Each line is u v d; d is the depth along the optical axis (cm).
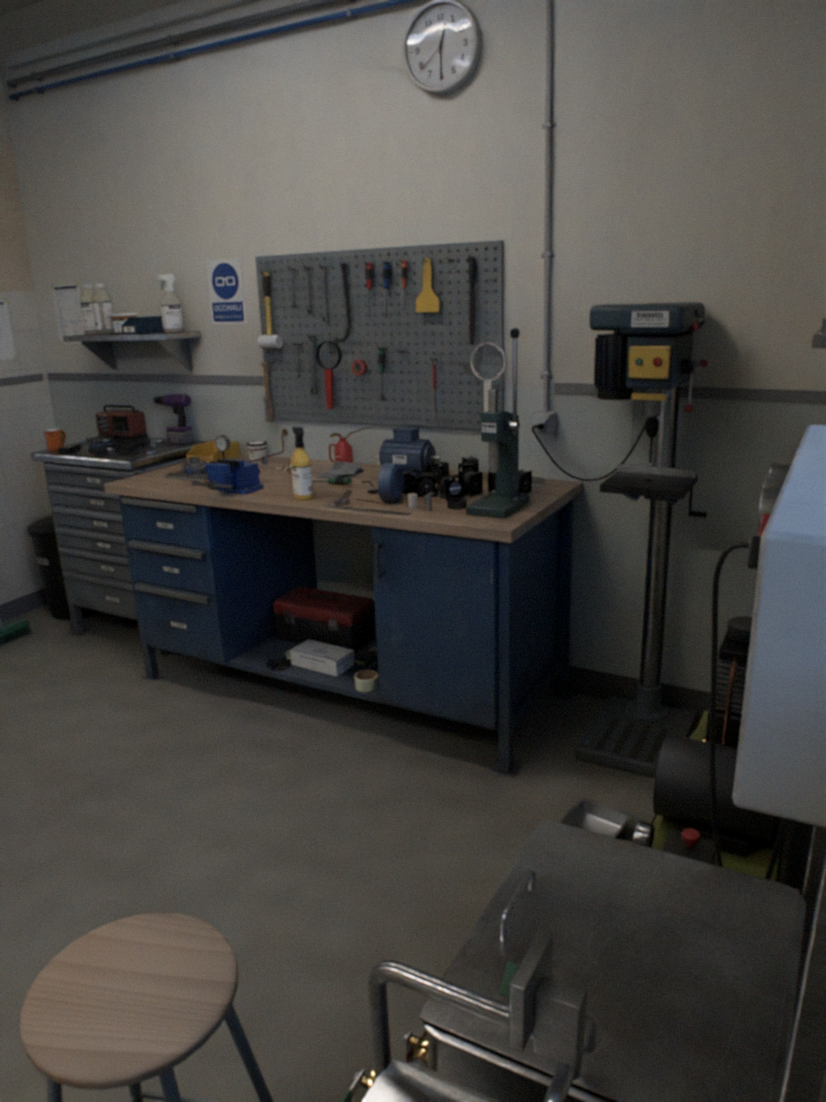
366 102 299.9
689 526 288.7
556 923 103.8
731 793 153.3
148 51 339.5
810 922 109.0
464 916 213.3
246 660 328.8
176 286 369.3
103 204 376.2
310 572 372.0
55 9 356.8
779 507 58.8
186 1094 165.4
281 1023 182.3
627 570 304.8
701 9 240.0
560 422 300.6
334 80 303.4
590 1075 82.8
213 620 321.2
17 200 400.7
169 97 341.2
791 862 144.5
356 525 359.5
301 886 226.2
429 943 204.5
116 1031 110.4
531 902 107.6
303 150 318.3
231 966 121.6
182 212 355.5
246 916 215.4
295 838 246.8
